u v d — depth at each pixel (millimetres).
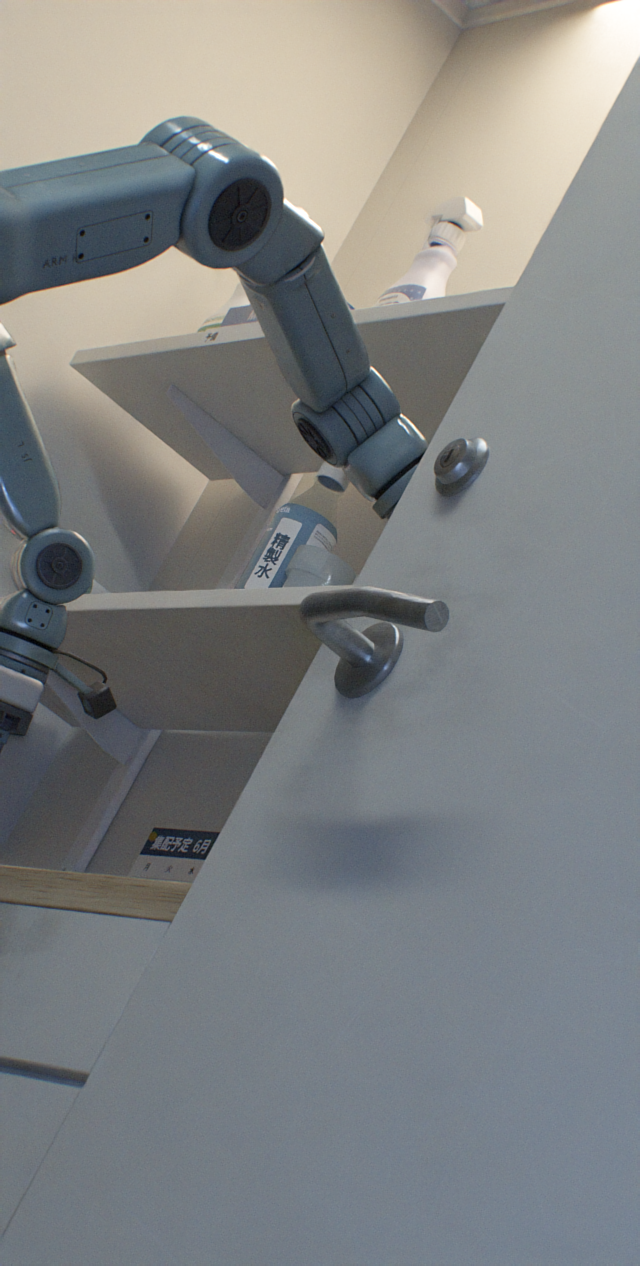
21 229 2396
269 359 3354
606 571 1873
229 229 2515
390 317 3144
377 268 3767
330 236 3860
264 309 2640
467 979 1744
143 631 3218
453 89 3895
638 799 1728
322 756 1975
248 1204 1767
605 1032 1637
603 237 2095
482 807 1825
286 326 2632
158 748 3486
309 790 1963
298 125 3837
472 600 1956
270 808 1983
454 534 2015
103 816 3457
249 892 1946
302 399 2721
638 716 1771
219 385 3472
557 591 1897
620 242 2076
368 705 1971
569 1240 1567
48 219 2411
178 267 3742
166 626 3173
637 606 1831
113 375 3584
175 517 3735
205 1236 1778
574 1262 1555
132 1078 1919
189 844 3324
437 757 1886
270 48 3816
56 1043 2145
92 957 2176
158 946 2127
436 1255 1630
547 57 3769
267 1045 1841
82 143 3674
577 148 3593
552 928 1717
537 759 1814
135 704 3435
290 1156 1765
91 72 3682
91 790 3537
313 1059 1801
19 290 2419
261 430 3524
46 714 3639
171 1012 1931
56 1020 2162
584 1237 1560
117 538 3692
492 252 3594
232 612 3050
